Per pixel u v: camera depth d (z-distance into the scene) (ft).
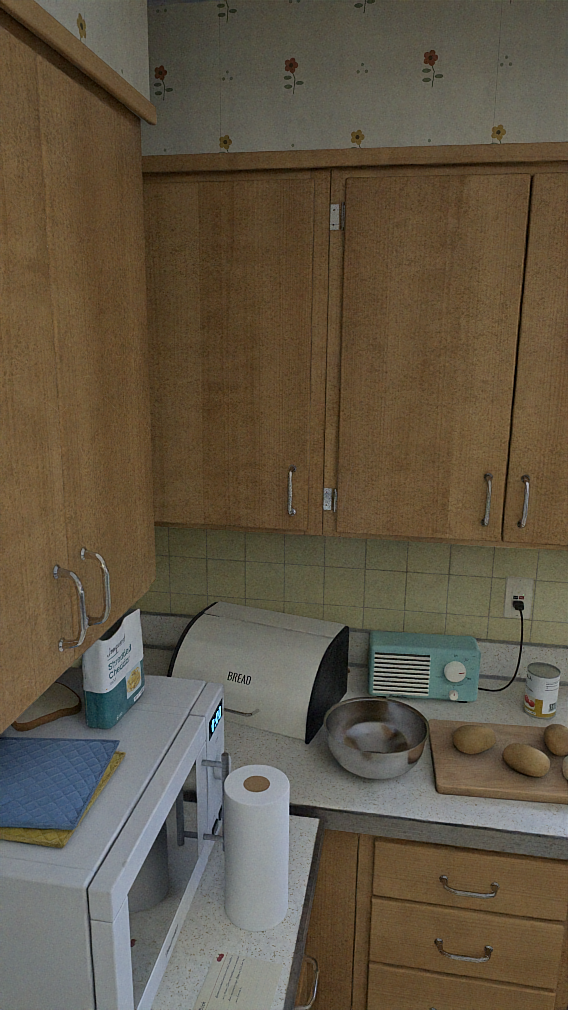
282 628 5.995
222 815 3.729
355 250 4.526
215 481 5.060
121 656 3.608
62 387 2.767
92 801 2.991
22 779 3.049
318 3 4.247
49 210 2.600
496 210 4.326
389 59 4.250
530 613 6.009
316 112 4.391
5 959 2.715
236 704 5.349
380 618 6.265
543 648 5.996
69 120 2.707
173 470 5.098
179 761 3.327
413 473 4.793
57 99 2.609
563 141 4.186
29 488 2.562
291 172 4.547
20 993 2.744
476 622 6.116
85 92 2.823
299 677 5.233
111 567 3.328
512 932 4.436
